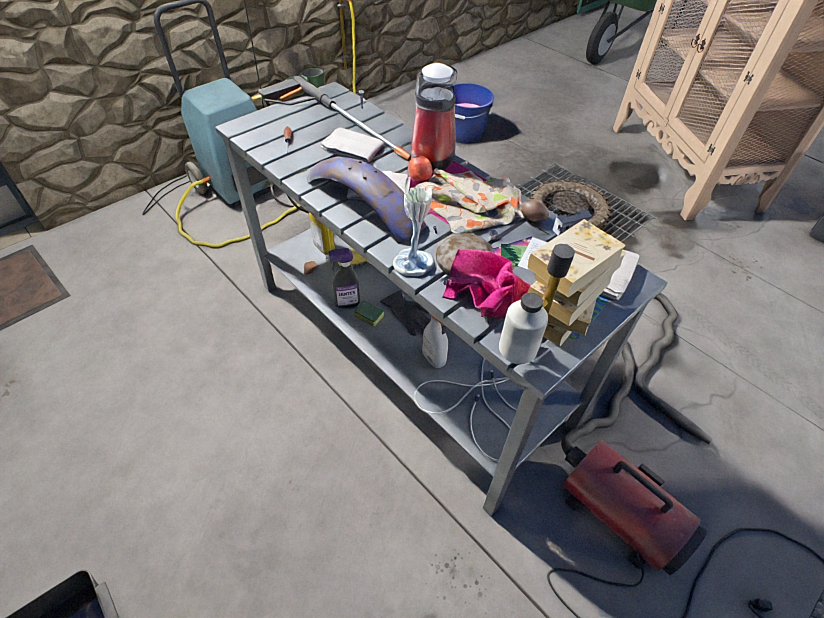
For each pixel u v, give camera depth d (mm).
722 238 2615
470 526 1673
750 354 2146
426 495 1736
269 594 1534
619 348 1492
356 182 1388
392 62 3411
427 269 1307
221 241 2521
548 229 1434
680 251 2545
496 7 3776
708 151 2477
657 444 1874
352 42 3112
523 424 1235
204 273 2379
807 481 1796
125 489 1727
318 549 1618
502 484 1496
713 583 1579
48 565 1572
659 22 2720
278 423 1896
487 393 1753
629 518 1518
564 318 1101
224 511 1687
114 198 2678
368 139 1659
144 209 2651
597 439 1882
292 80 1889
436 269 1324
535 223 1450
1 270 2357
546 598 1543
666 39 2732
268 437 1859
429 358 1802
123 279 2344
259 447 1834
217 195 2752
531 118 3335
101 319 2192
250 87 2834
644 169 2991
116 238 2519
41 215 2486
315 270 2112
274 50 2805
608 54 3975
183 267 2401
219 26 2540
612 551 1633
